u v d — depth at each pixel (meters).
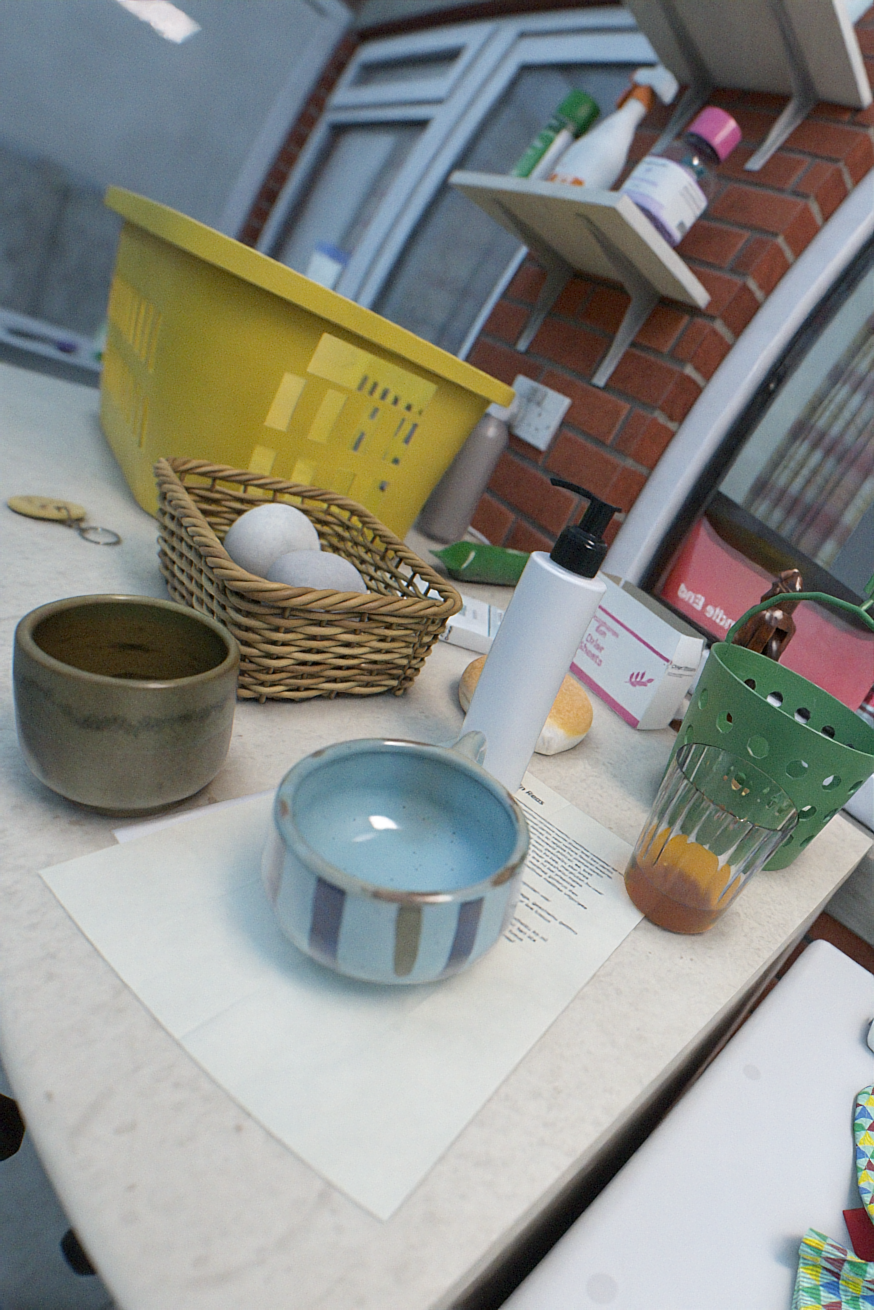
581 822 0.326
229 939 0.124
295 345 0.231
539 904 0.247
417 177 0.750
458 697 0.346
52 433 0.192
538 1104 0.164
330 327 0.242
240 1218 0.074
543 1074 0.176
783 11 0.366
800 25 0.383
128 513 0.212
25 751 0.085
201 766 0.137
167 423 0.202
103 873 0.101
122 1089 0.072
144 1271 0.052
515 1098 0.160
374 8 0.684
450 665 0.372
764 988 0.667
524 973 0.208
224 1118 0.088
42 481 0.164
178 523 0.174
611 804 0.366
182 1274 0.057
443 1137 0.131
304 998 0.132
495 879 0.168
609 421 0.636
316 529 0.301
